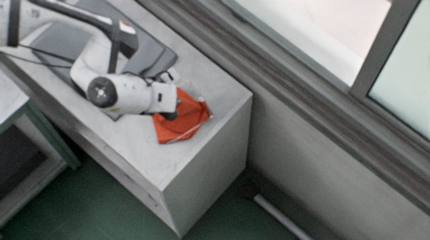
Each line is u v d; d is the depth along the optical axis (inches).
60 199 93.48
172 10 67.35
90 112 66.49
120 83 49.50
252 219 92.04
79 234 91.47
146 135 65.44
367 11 84.14
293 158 77.50
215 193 89.00
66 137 97.19
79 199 93.45
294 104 62.95
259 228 91.53
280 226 91.61
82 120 66.15
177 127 64.96
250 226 91.65
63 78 67.48
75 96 67.21
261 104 70.72
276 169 86.77
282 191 93.59
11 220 92.36
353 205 74.80
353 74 64.19
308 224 91.68
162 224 91.90
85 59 51.43
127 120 66.10
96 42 50.97
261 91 67.54
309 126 65.31
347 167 66.53
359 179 66.71
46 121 76.42
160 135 65.27
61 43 67.91
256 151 87.04
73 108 66.68
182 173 65.37
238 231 91.39
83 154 96.12
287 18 66.92
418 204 59.86
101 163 91.93
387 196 64.68
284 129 71.63
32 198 89.34
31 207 93.06
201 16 65.84
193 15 66.56
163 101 53.60
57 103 81.27
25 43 69.71
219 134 67.12
